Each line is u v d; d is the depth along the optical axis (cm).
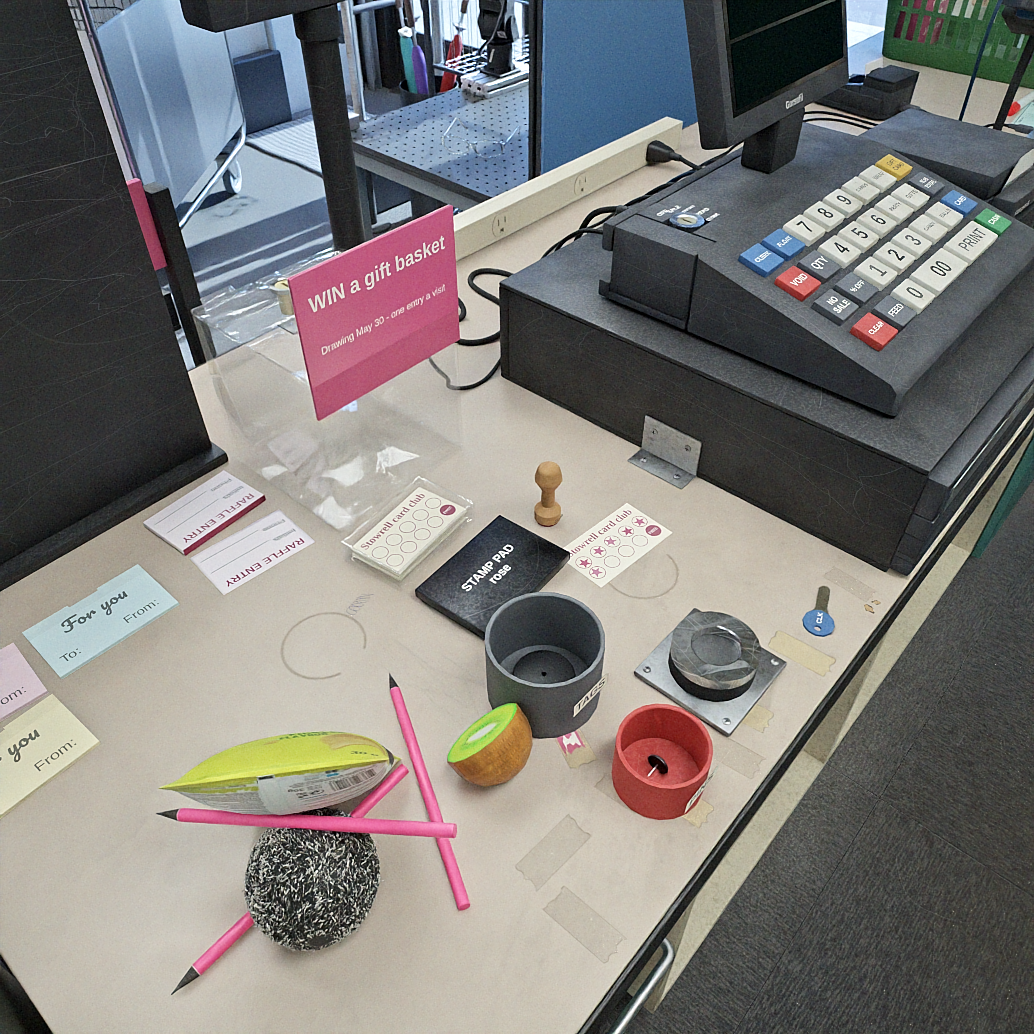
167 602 66.0
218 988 46.5
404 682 61.0
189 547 69.9
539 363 83.3
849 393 66.4
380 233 315.7
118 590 66.9
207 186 300.1
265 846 45.8
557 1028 45.1
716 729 58.1
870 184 81.0
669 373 72.7
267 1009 45.8
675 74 160.0
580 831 53.0
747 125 73.5
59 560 69.6
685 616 65.4
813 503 69.8
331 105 74.7
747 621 65.1
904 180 83.1
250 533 71.7
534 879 50.8
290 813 45.5
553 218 115.4
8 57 52.3
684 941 125.7
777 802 141.5
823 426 65.2
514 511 73.8
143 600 66.1
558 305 77.8
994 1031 126.9
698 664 58.5
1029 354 73.3
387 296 62.7
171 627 64.6
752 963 133.6
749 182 79.5
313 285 57.0
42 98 54.7
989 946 135.5
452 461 78.7
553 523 72.1
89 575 68.4
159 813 48.0
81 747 56.9
